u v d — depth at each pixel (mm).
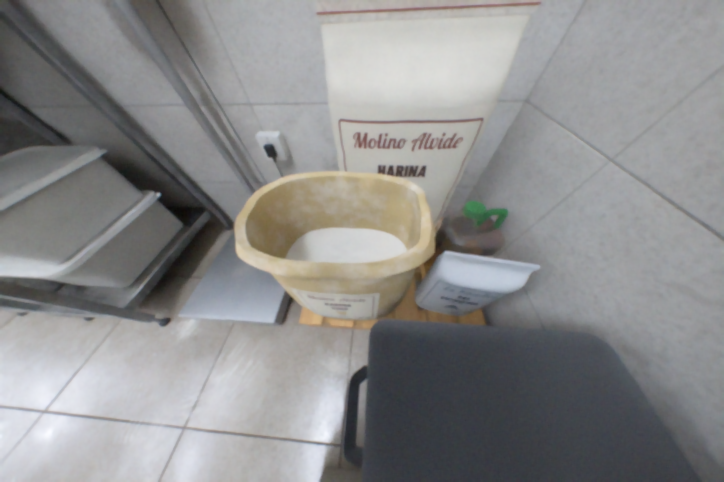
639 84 274
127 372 621
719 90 209
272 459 492
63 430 539
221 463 490
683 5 237
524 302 463
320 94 506
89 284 627
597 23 331
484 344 246
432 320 580
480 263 378
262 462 489
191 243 958
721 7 210
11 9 389
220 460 494
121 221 604
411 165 452
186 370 620
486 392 216
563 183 379
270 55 447
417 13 298
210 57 458
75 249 527
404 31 315
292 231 486
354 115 374
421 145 411
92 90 502
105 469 490
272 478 472
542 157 430
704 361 211
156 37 435
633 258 272
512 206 518
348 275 253
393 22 308
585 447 187
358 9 299
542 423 199
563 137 383
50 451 513
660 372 242
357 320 551
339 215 492
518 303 482
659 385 243
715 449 202
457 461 184
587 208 334
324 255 487
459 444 191
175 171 717
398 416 205
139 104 559
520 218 487
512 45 315
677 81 239
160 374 615
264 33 417
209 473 480
